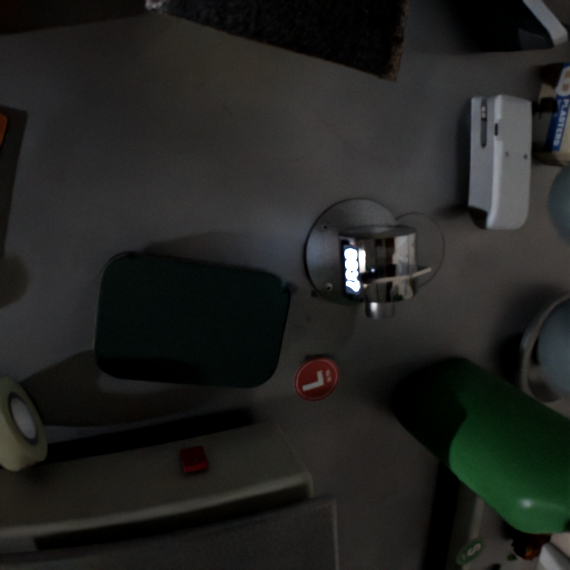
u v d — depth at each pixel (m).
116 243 0.287
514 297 0.386
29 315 0.281
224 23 0.197
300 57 0.292
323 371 0.345
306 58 0.293
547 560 0.196
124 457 0.289
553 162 0.349
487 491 0.260
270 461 0.276
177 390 0.320
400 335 0.359
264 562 0.242
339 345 0.346
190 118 0.283
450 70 0.323
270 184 0.306
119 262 0.272
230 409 0.334
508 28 0.283
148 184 0.285
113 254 0.288
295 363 0.340
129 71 0.266
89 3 0.248
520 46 0.285
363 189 0.325
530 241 0.378
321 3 0.198
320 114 0.305
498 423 0.283
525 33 0.274
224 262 0.309
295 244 0.320
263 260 0.316
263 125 0.296
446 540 0.420
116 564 0.217
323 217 0.317
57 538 0.225
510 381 0.407
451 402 0.321
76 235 0.279
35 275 0.277
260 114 0.294
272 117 0.297
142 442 0.321
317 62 0.296
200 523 0.247
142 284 0.278
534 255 0.383
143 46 0.264
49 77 0.253
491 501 0.258
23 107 0.252
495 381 0.329
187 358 0.296
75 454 0.309
